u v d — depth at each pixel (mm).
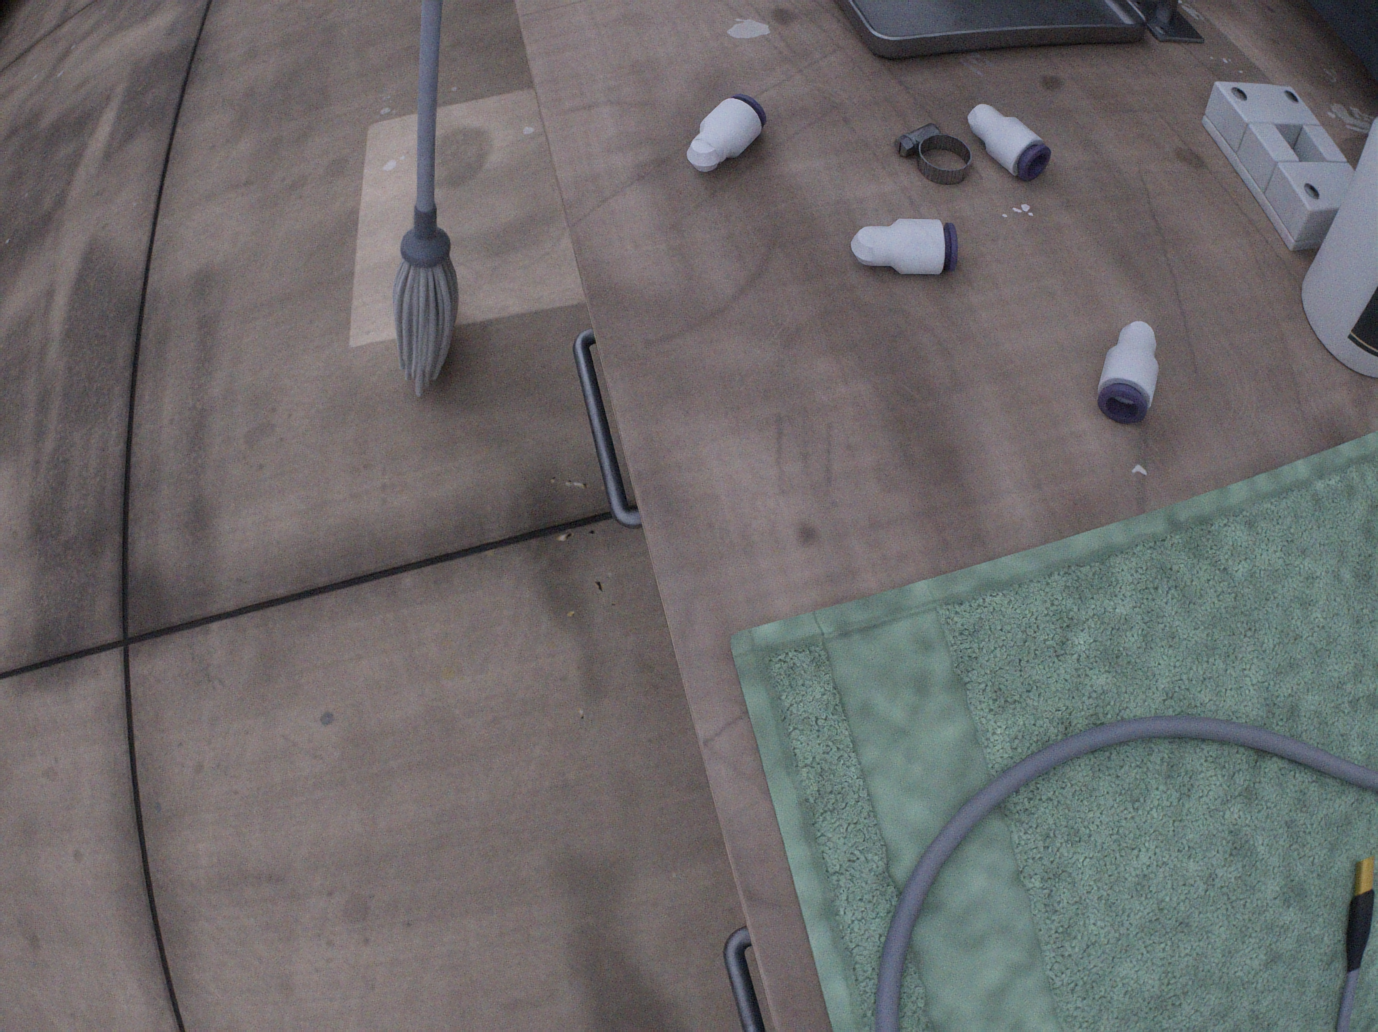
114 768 1233
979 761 297
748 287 387
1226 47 454
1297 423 344
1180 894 270
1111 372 339
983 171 408
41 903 1132
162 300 1609
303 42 1924
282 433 1454
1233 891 267
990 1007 263
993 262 385
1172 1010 252
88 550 1394
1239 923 261
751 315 381
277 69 1887
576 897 1135
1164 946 263
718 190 411
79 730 1260
